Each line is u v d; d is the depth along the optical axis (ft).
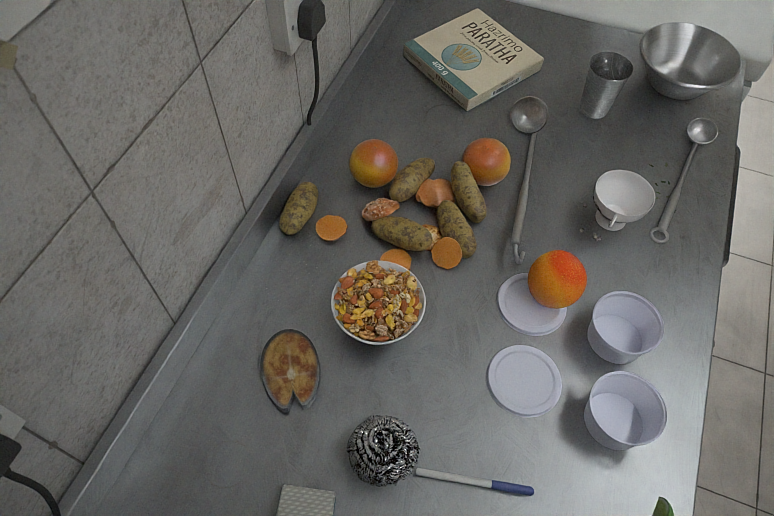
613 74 3.528
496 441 2.582
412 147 3.471
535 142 3.505
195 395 2.671
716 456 5.381
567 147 3.488
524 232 3.164
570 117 3.617
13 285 1.721
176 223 2.434
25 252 1.723
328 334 2.838
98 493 2.370
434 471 2.484
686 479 2.509
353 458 2.385
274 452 2.544
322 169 3.374
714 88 3.455
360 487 2.474
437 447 2.565
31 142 1.616
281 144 3.150
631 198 3.149
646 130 3.568
